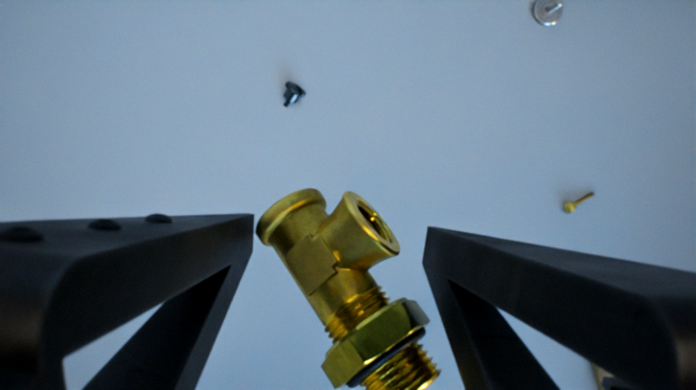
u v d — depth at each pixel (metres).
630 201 0.437
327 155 0.423
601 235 0.437
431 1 0.420
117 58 0.411
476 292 0.092
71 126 0.413
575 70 0.429
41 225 0.065
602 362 0.057
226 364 0.428
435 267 0.116
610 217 0.436
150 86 0.414
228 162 0.420
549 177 0.432
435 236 0.116
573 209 0.426
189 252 0.079
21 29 0.407
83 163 0.414
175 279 0.075
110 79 0.412
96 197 0.416
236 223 0.105
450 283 0.107
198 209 0.420
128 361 0.084
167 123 0.416
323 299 0.108
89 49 0.410
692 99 0.434
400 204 0.428
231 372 0.429
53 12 0.407
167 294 0.072
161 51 0.413
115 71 0.412
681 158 0.437
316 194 0.118
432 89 0.424
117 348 0.423
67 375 0.422
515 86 0.427
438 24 0.422
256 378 0.430
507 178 0.431
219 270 0.097
